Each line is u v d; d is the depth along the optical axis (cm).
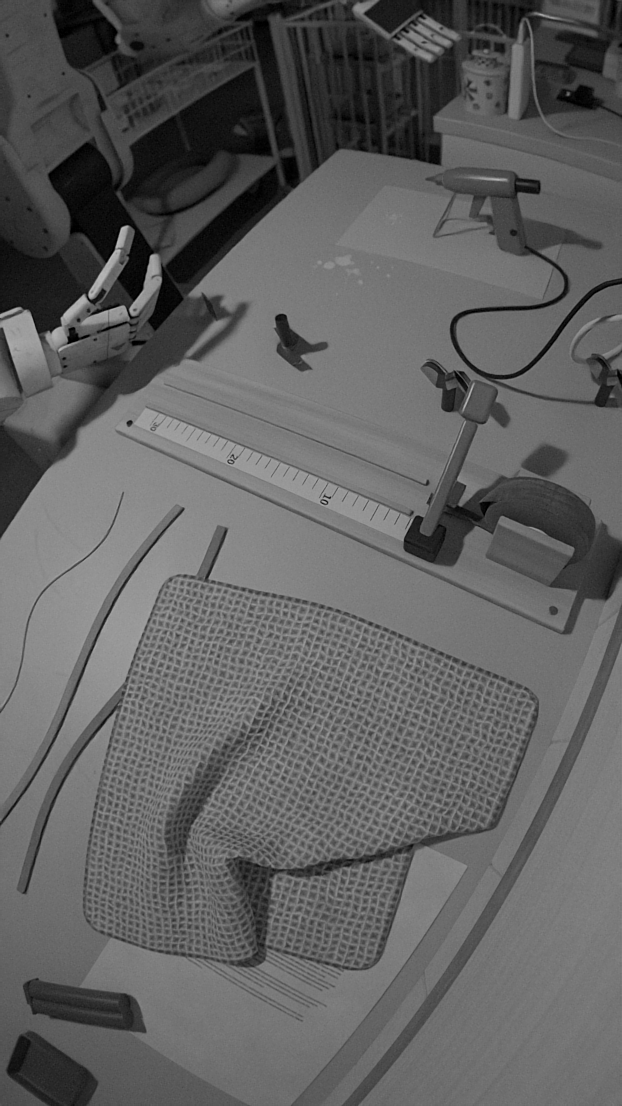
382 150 162.5
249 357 58.0
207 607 46.5
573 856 22.3
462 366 54.1
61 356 51.4
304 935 34.5
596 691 32.8
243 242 67.4
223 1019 31.9
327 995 32.4
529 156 65.5
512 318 56.2
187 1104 28.0
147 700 43.7
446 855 36.4
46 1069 29.1
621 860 17.3
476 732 39.7
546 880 23.7
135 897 36.6
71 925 36.2
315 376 55.7
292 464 49.8
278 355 57.6
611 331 54.2
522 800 37.3
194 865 37.6
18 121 51.9
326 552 47.7
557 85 72.0
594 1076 8.9
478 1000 20.7
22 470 156.2
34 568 50.8
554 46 84.0
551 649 41.8
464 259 60.8
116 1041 31.1
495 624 43.3
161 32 64.3
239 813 39.1
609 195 63.9
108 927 35.7
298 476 49.6
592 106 66.1
